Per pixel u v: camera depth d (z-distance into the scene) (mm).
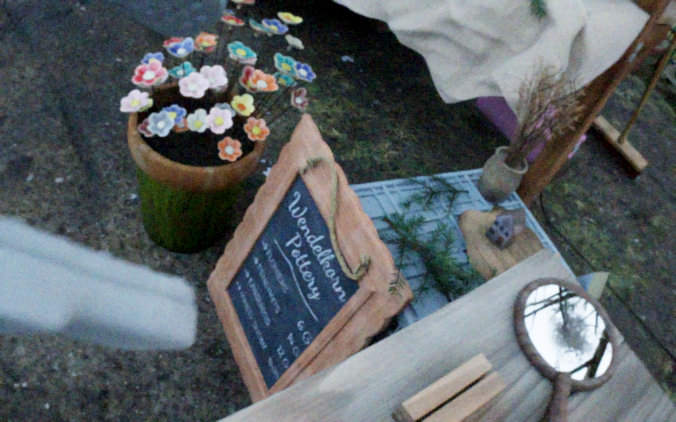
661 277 1900
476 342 480
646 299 1794
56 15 1851
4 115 1462
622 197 2176
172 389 1126
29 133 1450
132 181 1460
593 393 478
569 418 452
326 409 398
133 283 84
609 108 2721
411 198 1015
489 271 935
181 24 126
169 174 1099
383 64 2237
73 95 1603
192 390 1140
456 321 489
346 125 1893
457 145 2017
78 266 75
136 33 1905
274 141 1733
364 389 419
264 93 1878
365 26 2416
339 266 949
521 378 468
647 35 1344
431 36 1275
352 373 425
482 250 954
